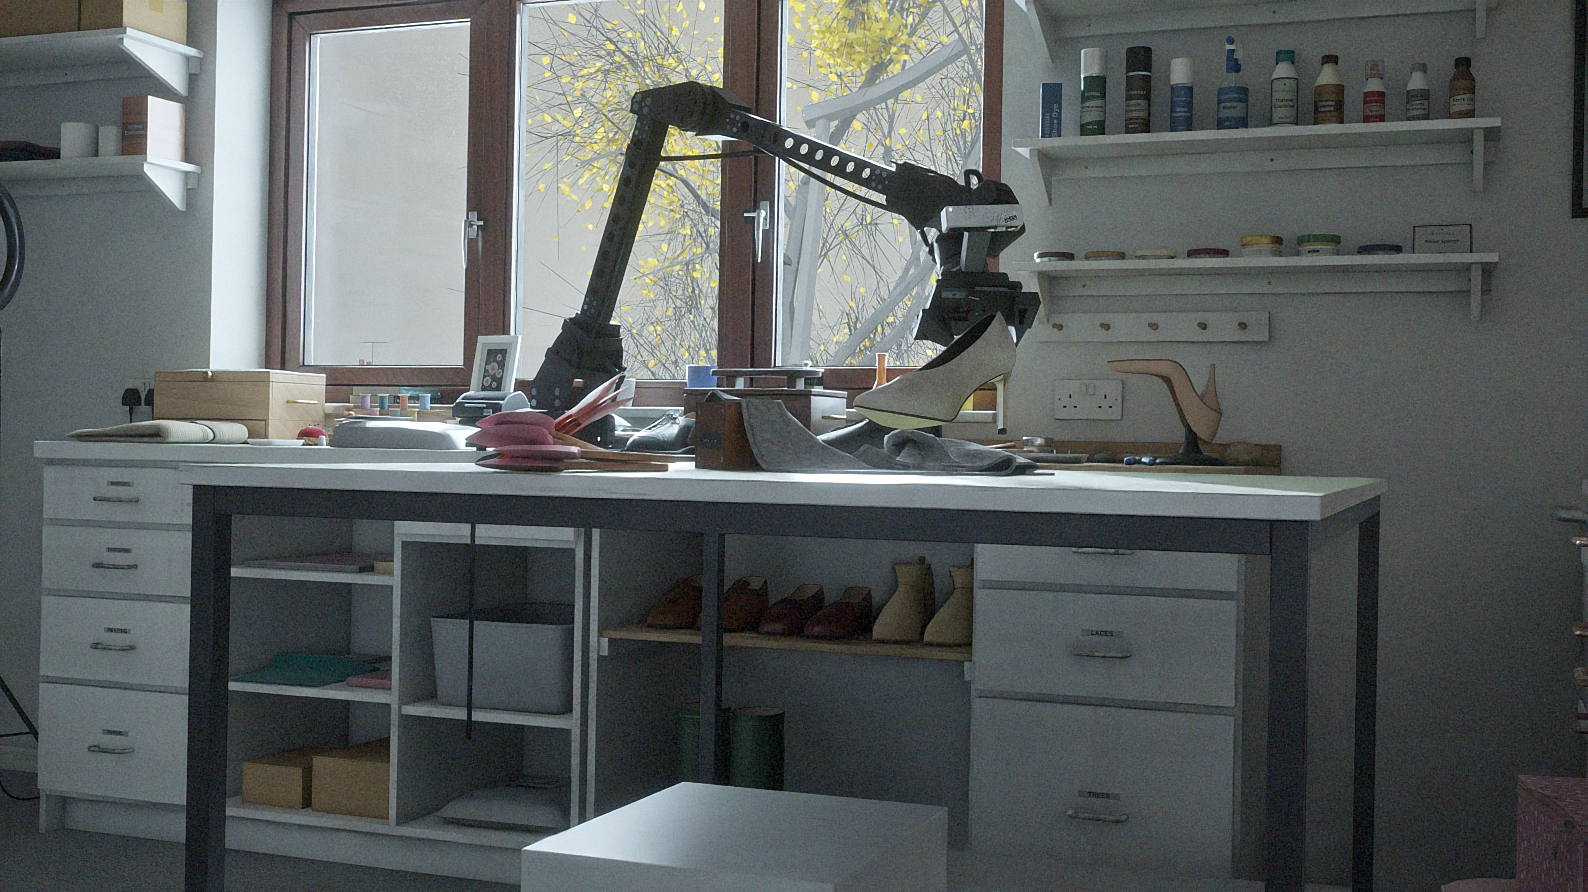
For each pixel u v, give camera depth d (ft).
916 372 6.292
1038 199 12.307
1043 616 10.382
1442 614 11.311
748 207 13.881
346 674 12.857
